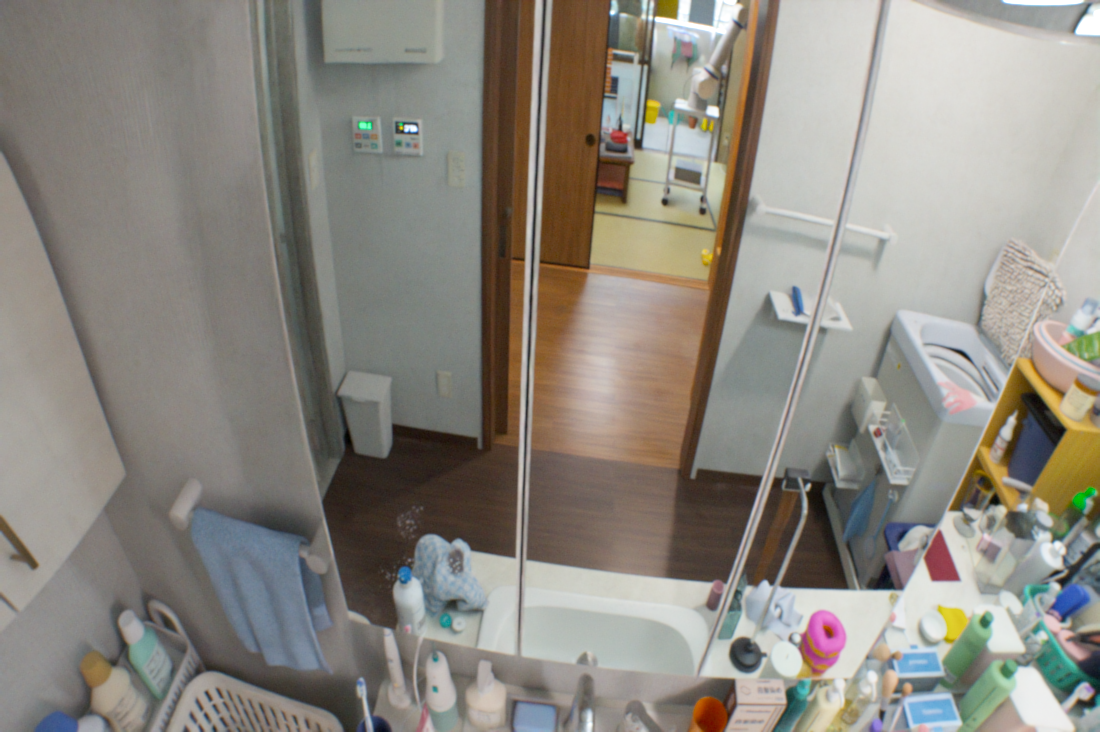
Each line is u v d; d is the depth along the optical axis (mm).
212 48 592
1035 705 926
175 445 932
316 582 1000
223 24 578
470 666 1129
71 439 809
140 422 919
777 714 985
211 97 623
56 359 768
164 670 1114
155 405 890
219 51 594
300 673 1264
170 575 1161
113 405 910
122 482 1021
